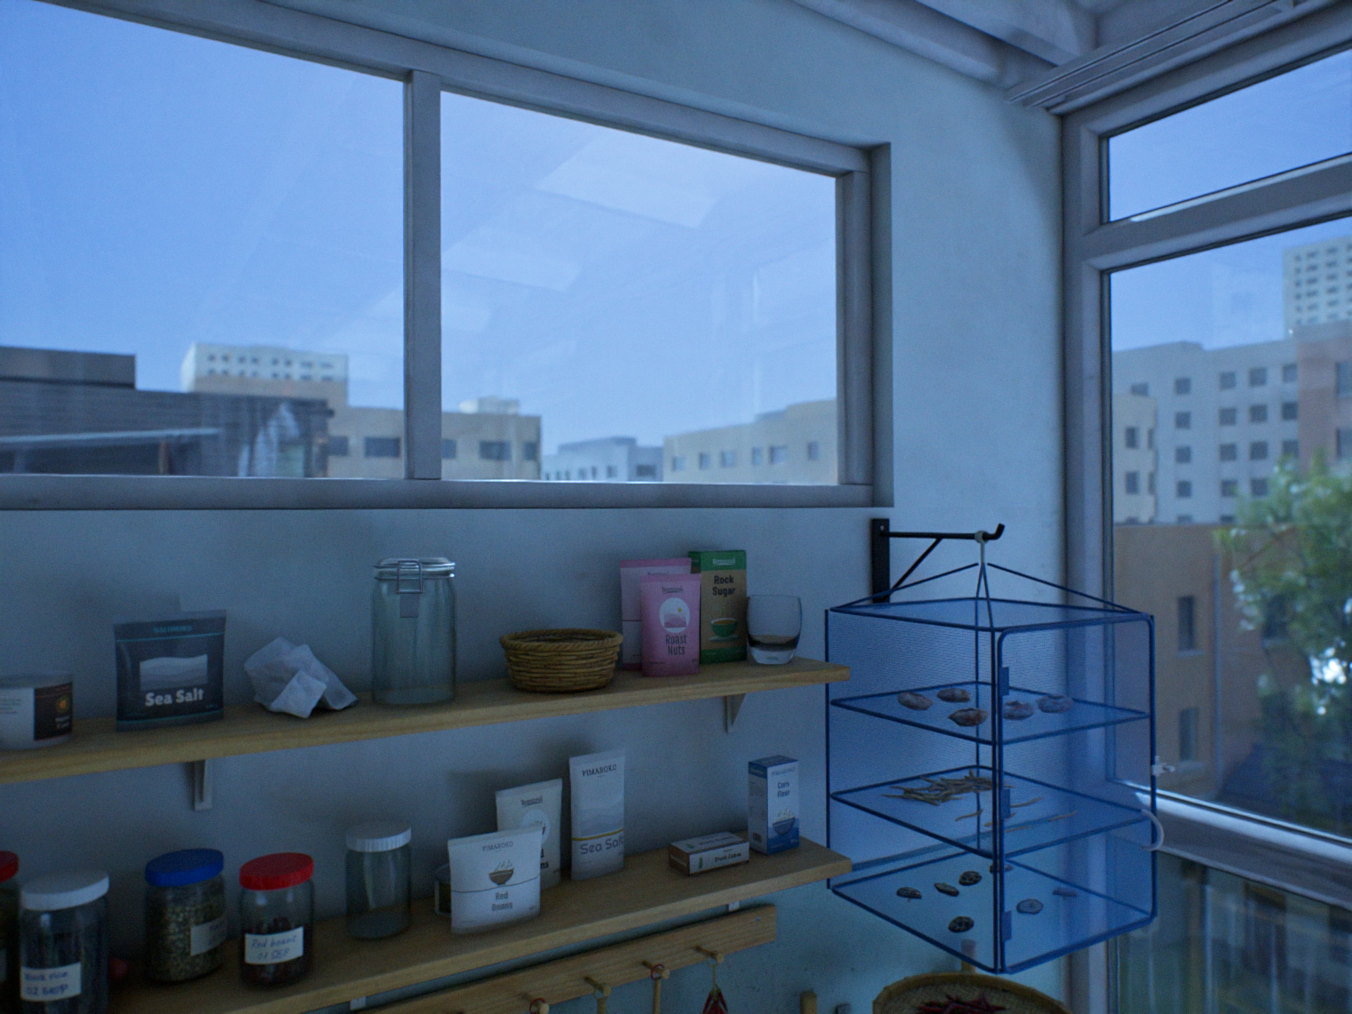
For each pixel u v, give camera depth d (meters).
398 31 1.417
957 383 1.936
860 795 1.666
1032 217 2.058
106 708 1.178
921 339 1.887
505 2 1.454
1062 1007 1.657
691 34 1.623
